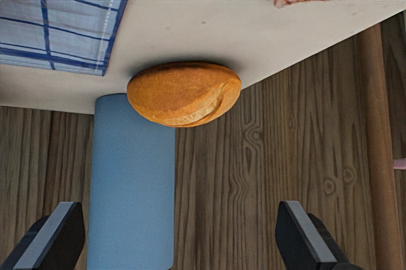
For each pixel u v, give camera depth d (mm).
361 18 209
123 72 309
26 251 90
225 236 704
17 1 183
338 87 977
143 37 235
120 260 348
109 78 326
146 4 191
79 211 118
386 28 1156
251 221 747
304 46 251
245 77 325
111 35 224
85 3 184
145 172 370
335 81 962
